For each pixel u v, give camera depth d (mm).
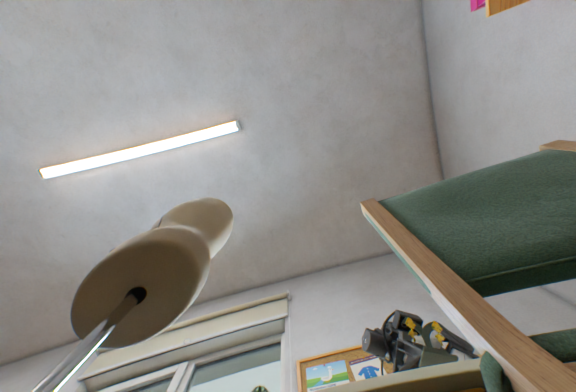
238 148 2602
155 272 796
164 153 2607
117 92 2510
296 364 1787
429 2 2300
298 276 2843
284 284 2770
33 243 2757
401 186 2684
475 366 662
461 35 2034
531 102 1649
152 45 2443
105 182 2654
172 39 2434
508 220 536
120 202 2691
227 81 2493
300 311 2299
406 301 2095
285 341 2029
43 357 2859
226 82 2495
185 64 2468
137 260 788
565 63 1456
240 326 2286
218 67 2473
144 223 2731
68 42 2443
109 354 2509
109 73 2483
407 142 2607
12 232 2735
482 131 2037
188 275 799
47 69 2481
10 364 2937
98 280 798
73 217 2714
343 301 2273
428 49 2424
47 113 2543
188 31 2423
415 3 2405
